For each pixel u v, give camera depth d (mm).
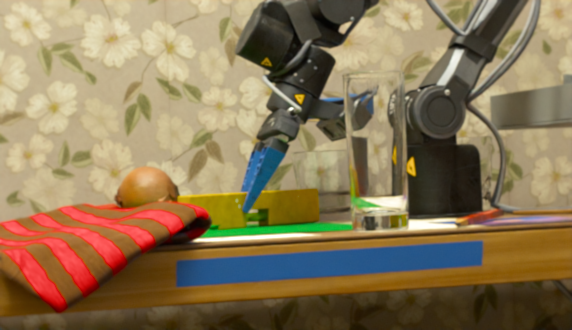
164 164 2012
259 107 2047
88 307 1387
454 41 1823
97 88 1992
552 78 2157
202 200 1695
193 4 2027
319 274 1443
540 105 1852
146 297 1401
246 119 2042
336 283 1447
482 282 1485
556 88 1807
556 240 1506
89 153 1987
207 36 2031
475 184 1823
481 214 1588
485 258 1487
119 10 2002
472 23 1816
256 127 2045
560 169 2157
